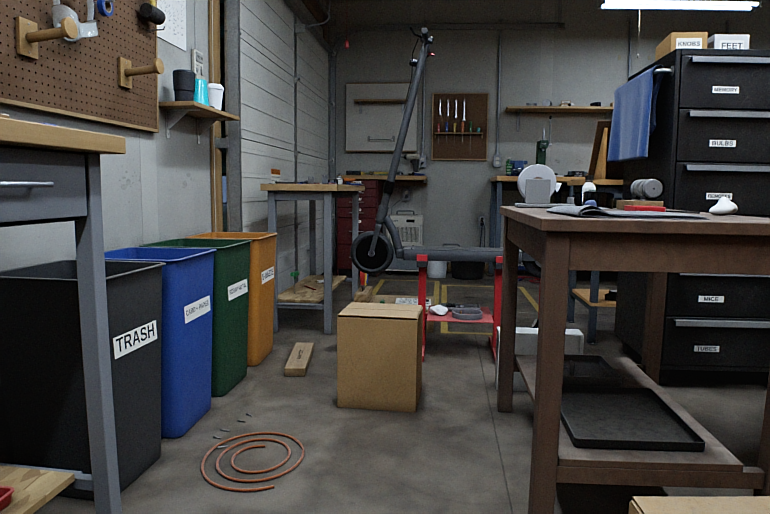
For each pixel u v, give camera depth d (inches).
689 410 78.34
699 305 84.60
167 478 58.70
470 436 70.24
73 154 40.65
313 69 179.08
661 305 73.97
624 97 96.02
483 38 202.35
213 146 107.82
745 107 80.47
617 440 48.79
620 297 105.68
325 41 189.70
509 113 204.59
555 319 45.55
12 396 53.05
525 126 204.55
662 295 73.80
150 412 60.51
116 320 53.29
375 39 206.42
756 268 43.68
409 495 56.32
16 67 55.74
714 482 46.23
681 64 80.81
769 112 79.23
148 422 60.18
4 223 37.34
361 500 55.29
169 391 67.16
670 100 83.03
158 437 62.50
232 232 106.23
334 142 208.55
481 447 67.19
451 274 206.70
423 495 56.33
